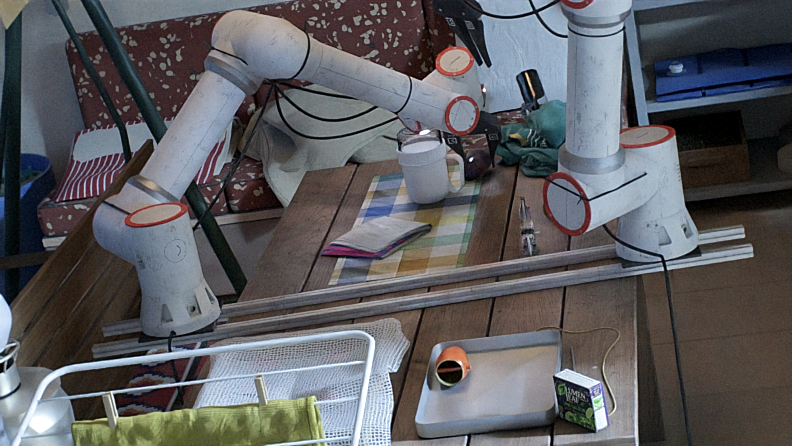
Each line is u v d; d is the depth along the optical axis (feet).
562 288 10.319
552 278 10.326
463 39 11.090
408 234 11.511
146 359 8.385
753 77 17.205
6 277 13.858
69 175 18.046
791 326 15.077
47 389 8.882
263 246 17.522
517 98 17.643
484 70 17.724
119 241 10.624
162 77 19.014
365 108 17.331
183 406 9.697
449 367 9.269
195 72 18.944
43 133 19.929
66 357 11.079
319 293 10.760
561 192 9.922
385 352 9.581
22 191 18.550
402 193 12.496
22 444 8.688
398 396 9.342
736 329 15.220
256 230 17.470
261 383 7.734
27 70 19.685
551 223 11.380
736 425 13.573
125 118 19.233
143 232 10.324
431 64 18.668
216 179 17.436
